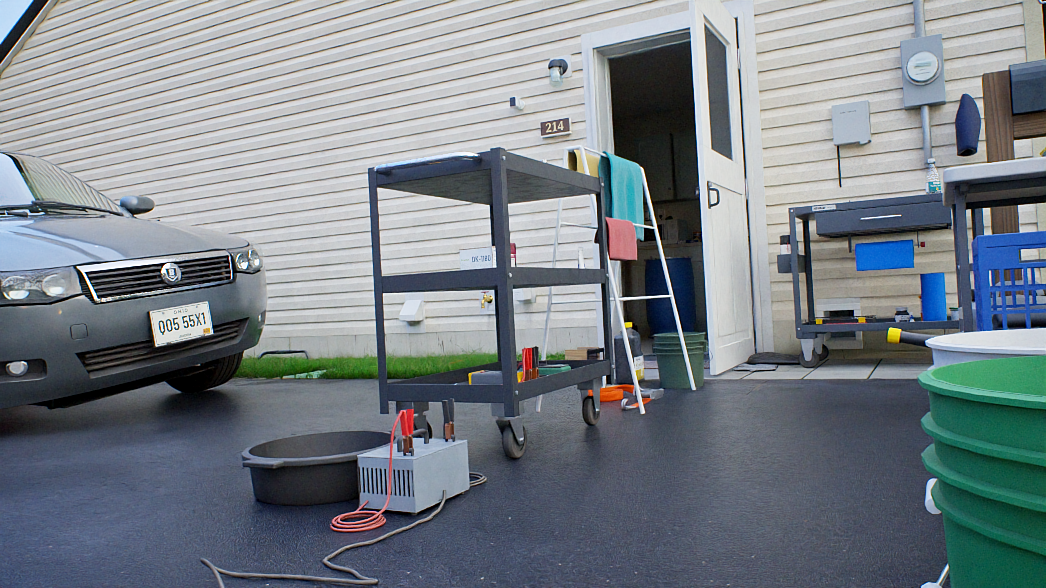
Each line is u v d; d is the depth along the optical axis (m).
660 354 3.549
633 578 1.206
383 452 1.714
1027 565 0.449
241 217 6.715
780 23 4.620
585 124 5.219
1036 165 2.098
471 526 1.533
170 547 1.503
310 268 6.368
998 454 0.452
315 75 6.307
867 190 4.411
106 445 2.787
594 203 2.872
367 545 1.447
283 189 6.491
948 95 4.218
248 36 6.651
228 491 1.953
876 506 1.519
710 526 1.449
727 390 3.360
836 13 4.476
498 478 1.934
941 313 3.960
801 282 4.592
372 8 6.045
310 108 6.336
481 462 2.137
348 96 6.151
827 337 4.611
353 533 1.529
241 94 6.698
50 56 7.960
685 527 1.451
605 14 5.147
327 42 6.245
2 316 2.995
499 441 2.441
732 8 4.746
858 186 4.432
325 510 1.716
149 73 7.258
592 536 1.427
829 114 4.500
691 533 1.413
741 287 4.477
